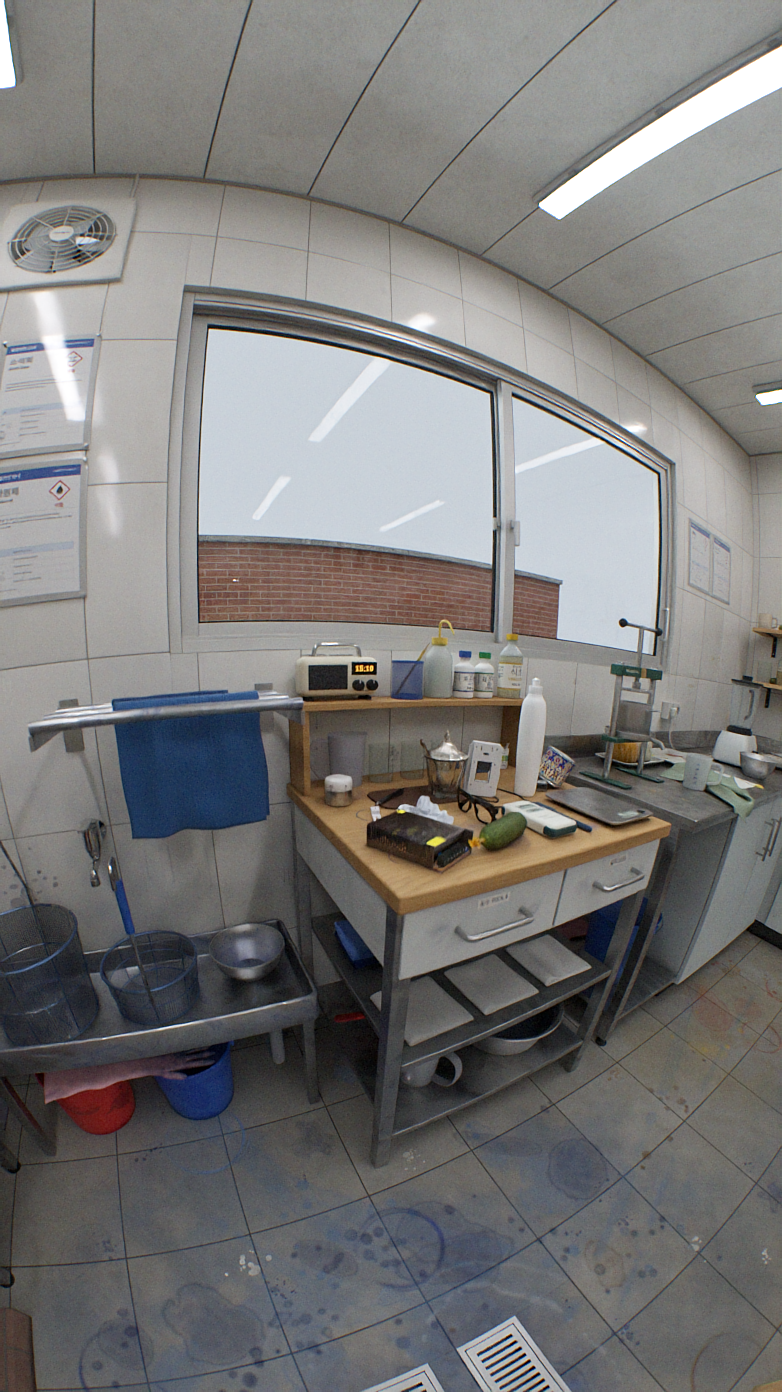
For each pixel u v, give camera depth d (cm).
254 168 40.8
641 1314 46.5
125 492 76.6
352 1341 51.5
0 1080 73.0
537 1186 83.8
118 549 80.7
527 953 109.7
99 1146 90.9
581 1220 72.6
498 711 133.9
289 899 126.5
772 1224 53.6
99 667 87.8
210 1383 40.2
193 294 62.3
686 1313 42.9
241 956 118.2
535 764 100.8
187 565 93.8
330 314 75.6
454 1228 76.0
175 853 108.9
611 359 104.3
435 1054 81.8
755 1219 57.1
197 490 88.3
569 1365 40.4
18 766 86.8
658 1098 102.2
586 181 33.5
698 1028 124.9
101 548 79.2
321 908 131.9
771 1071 98.5
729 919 140.9
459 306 82.1
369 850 76.1
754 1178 67.8
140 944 107.5
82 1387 32.7
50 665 83.2
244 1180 88.2
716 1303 42.1
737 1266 48.1
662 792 114.2
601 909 149.1
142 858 105.8
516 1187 84.5
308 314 74.0
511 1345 49.0
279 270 64.0
